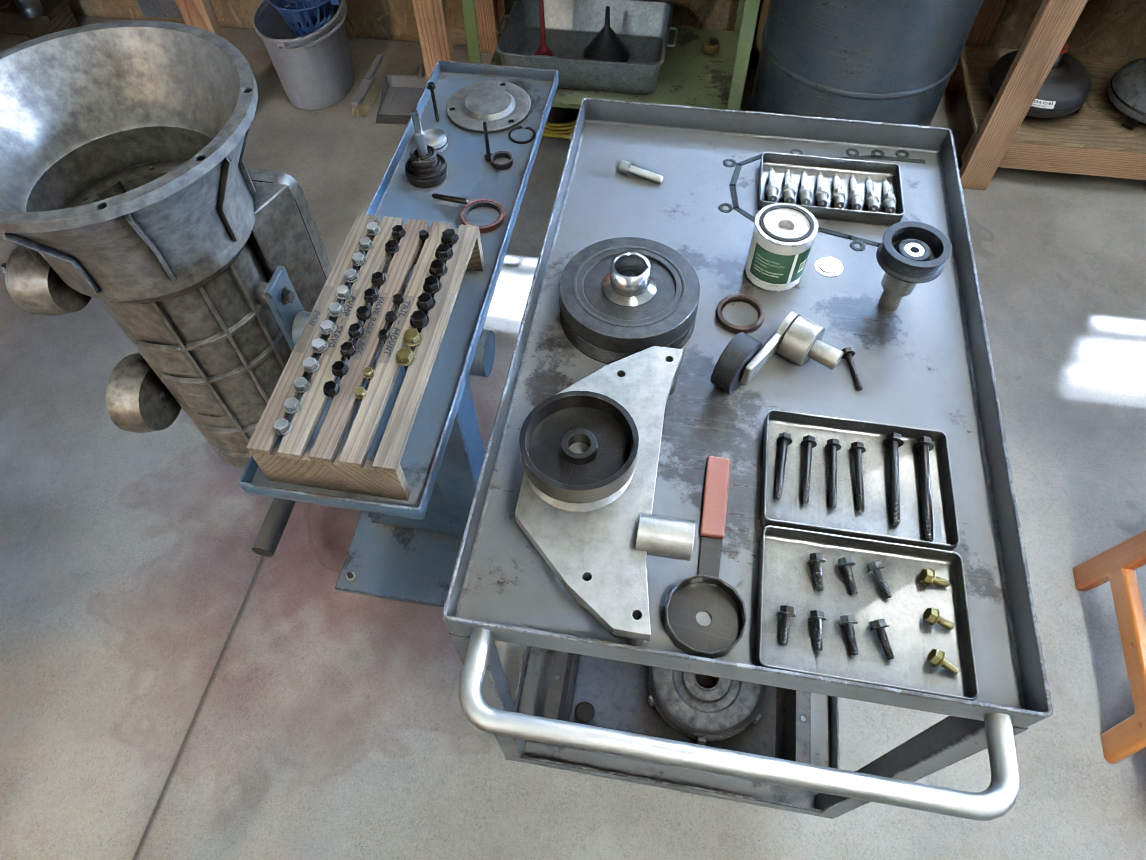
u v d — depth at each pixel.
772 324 0.974
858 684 0.684
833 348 0.902
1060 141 2.216
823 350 0.902
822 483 0.841
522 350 0.945
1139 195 2.317
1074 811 1.390
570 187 1.130
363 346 0.829
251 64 2.803
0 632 1.615
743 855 1.361
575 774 1.440
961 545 0.799
